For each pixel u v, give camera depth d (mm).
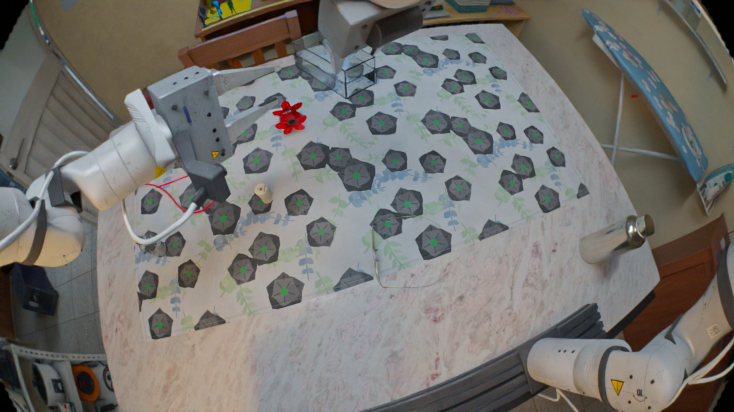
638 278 525
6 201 93
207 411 449
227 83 306
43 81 684
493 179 624
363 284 548
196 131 291
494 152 651
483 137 666
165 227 592
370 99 710
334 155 650
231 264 562
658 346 177
